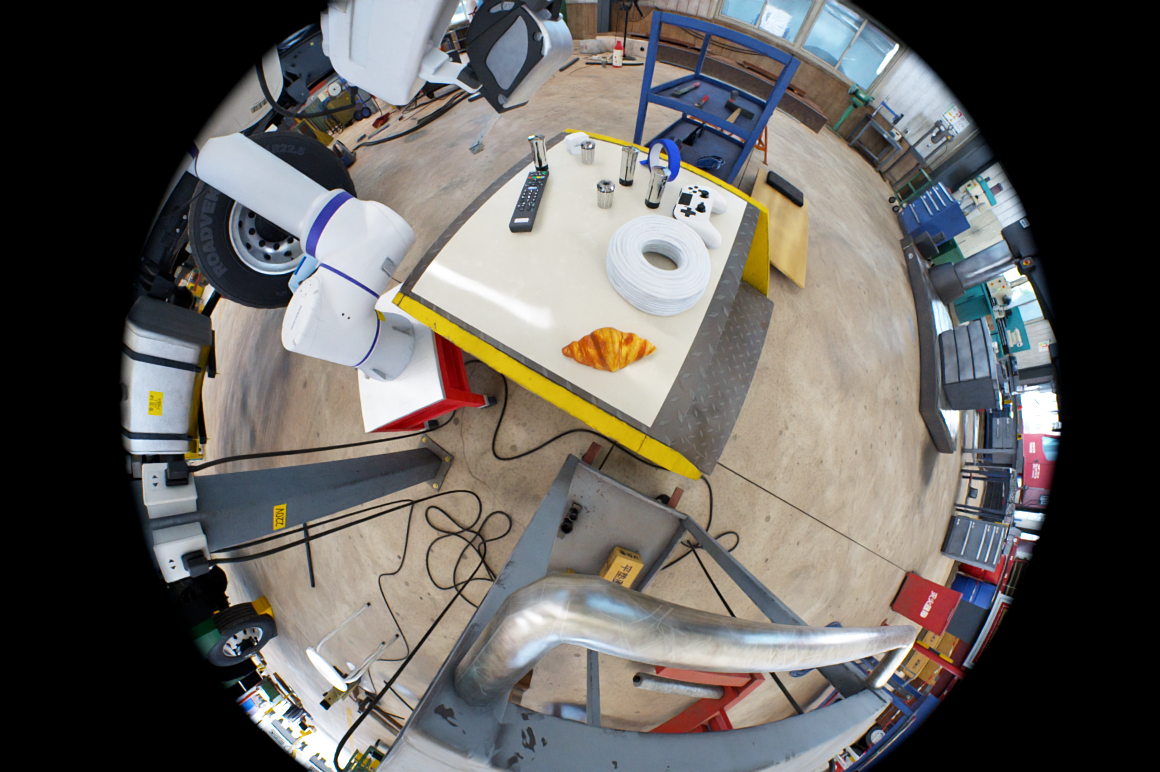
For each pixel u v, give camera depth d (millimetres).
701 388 583
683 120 875
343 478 358
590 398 328
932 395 712
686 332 340
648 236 303
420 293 348
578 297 345
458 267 354
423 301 347
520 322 340
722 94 538
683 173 390
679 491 675
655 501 604
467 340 337
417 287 350
